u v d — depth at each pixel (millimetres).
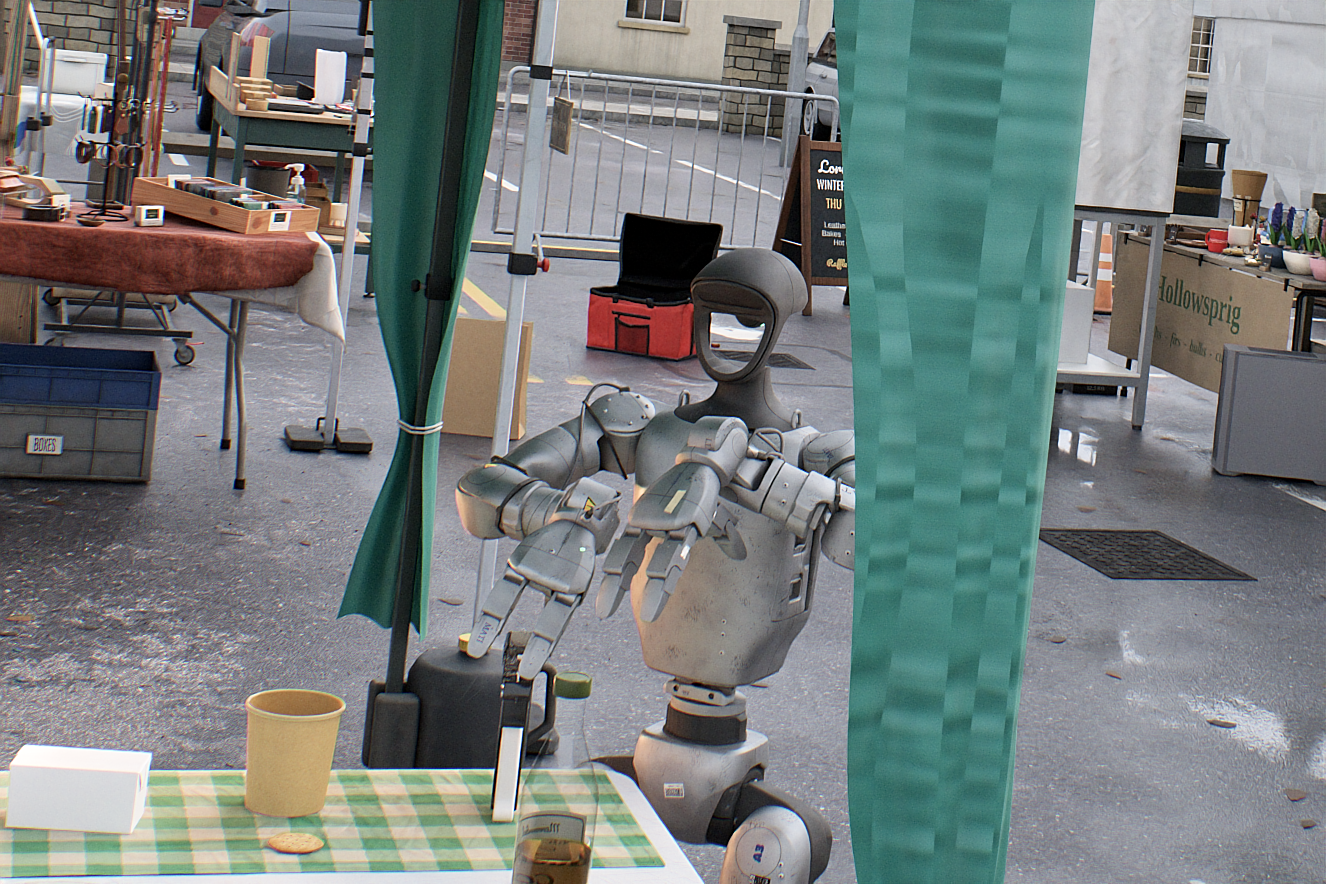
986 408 2031
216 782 2575
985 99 2017
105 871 2299
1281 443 9508
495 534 2762
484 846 2475
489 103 4791
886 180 2005
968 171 2016
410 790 2618
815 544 2851
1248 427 9507
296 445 8047
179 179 7647
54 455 7245
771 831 2749
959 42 2016
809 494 2576
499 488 2735
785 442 2792
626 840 2537
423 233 4920
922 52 2016
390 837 2471
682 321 10918
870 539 1997
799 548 2819
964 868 2052
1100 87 10240
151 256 7221
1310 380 9509
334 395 8191
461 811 2568
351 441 8117
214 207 7545
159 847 2374
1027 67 2032
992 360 2032
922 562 2021
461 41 4868
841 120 1986
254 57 13202
